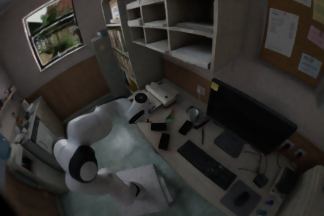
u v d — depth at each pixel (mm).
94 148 1443
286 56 392
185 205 896
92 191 245
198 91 1028
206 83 955
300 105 411
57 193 634
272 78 515
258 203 376
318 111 312
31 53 832
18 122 556
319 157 293
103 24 1628
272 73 504
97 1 1319
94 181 276
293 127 337
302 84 362
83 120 299
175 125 918
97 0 1308
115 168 1239
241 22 440
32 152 555
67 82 1580
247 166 595
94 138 313
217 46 386
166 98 1048
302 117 413
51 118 1267
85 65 1734
